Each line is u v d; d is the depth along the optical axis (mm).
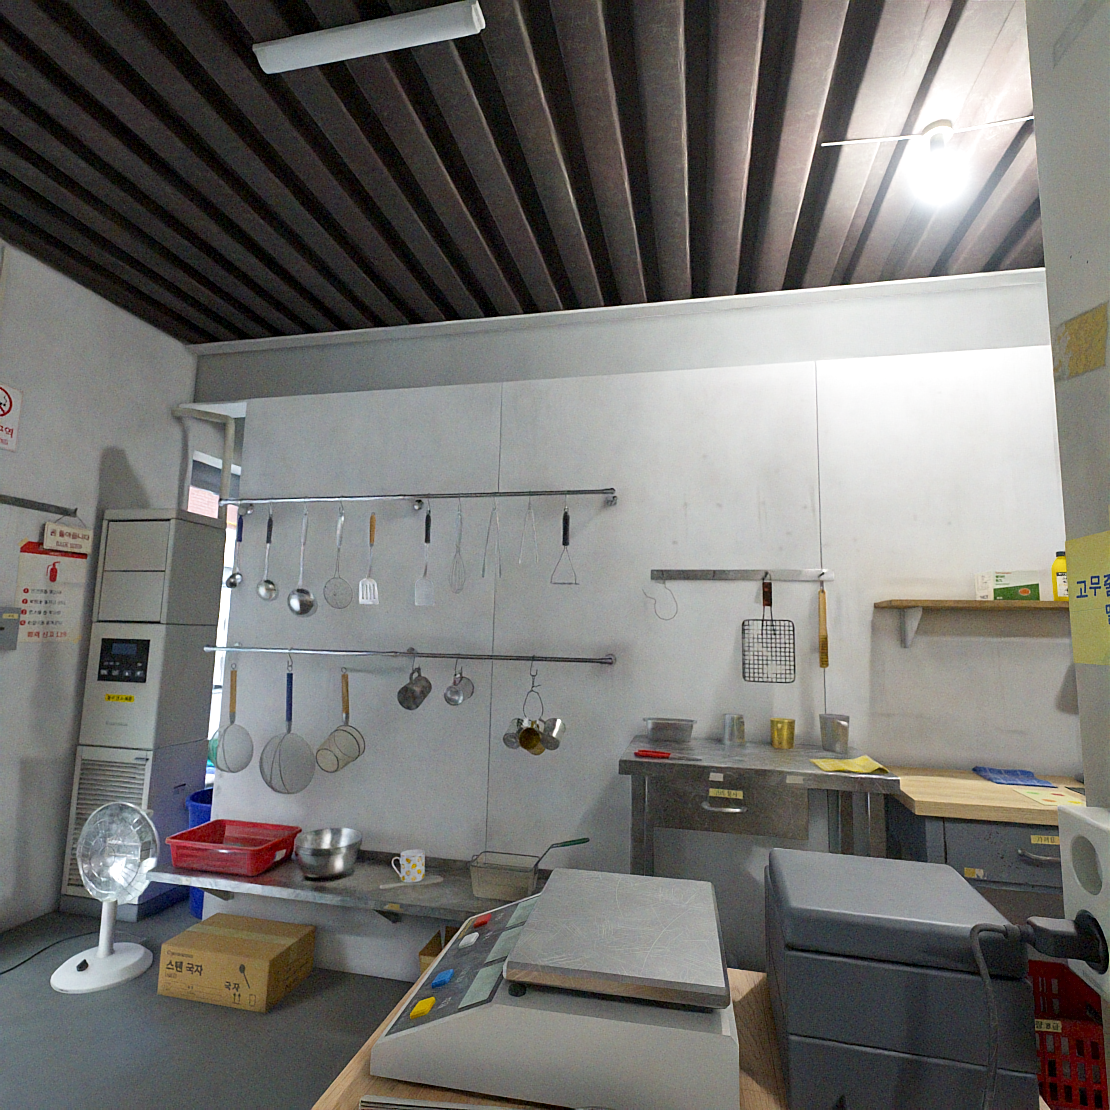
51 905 2751
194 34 1652
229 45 1691
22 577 2639
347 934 2328
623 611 2255
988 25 1578
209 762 4910
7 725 2580
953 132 1973
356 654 2299
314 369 3388
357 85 1854
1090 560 524
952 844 1569
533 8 1614
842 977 520
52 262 2713
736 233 2411
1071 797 1631
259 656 2551
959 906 546
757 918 2039
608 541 2299
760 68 1768
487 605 2368
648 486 2292
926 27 1639
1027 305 2659
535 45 1698
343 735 2429
